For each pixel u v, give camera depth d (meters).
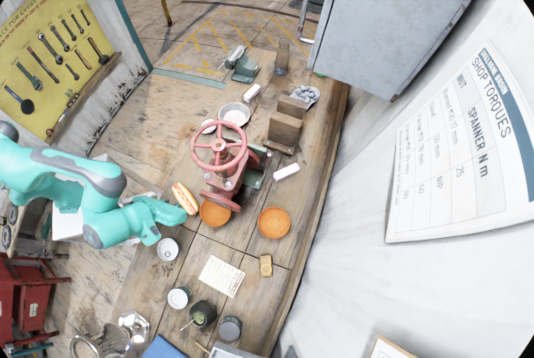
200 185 0.774
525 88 0.080
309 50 2.466
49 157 0.288
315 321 0.431
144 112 1.969
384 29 0.254
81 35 1.083
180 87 2.111
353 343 0.253
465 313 0.092
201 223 0.721
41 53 0.799
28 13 0.480
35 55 0.743
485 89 0.125
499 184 0.100
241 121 0.890
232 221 0.730
